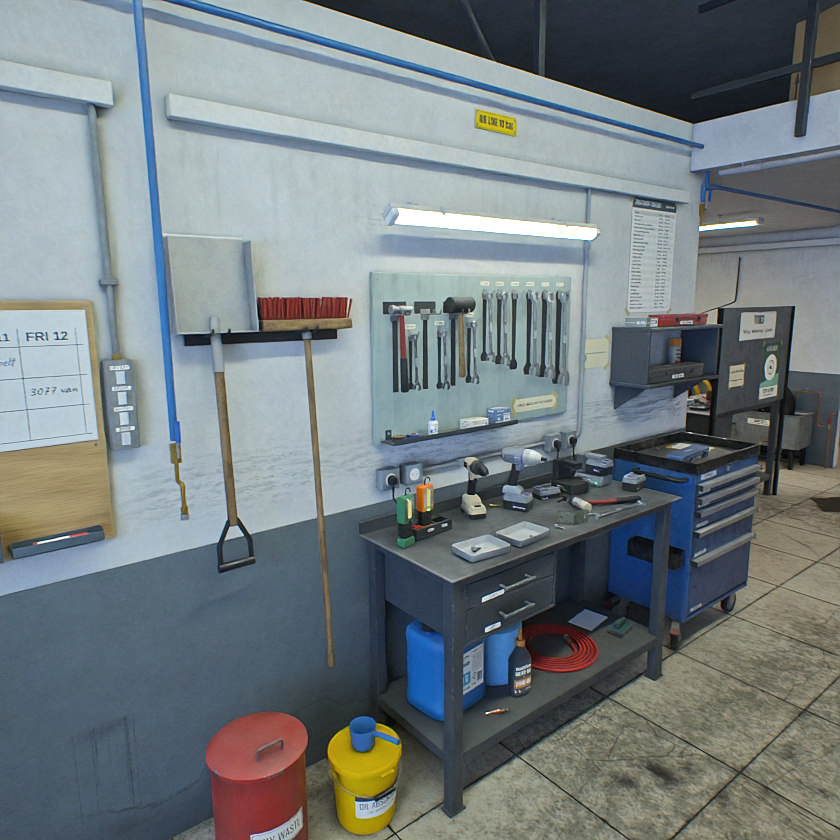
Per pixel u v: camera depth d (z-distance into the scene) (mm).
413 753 2549
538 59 2773
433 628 2283
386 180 2344
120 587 1945
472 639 2183
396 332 2444
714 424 4931
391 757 2169
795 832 2174
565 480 2993
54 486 1783
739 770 2453
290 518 2285
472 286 2657
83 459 1819
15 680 1802
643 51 6558
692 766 2474
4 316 1653
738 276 7260
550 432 3137
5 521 1721
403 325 2391
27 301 1684
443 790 2358
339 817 2208
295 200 2131
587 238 2932
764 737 2636
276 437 2206
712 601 3418
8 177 1636
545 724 2717
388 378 2450
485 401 2798
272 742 1903
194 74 1881
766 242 7007
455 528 2514
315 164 2159
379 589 2486
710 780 2403
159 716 2079
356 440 2418
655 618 2987
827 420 6741
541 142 2821
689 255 3708
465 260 2637
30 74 1604
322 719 2495
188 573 2073
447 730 2204
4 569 1749
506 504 2733
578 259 3090
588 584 3517
